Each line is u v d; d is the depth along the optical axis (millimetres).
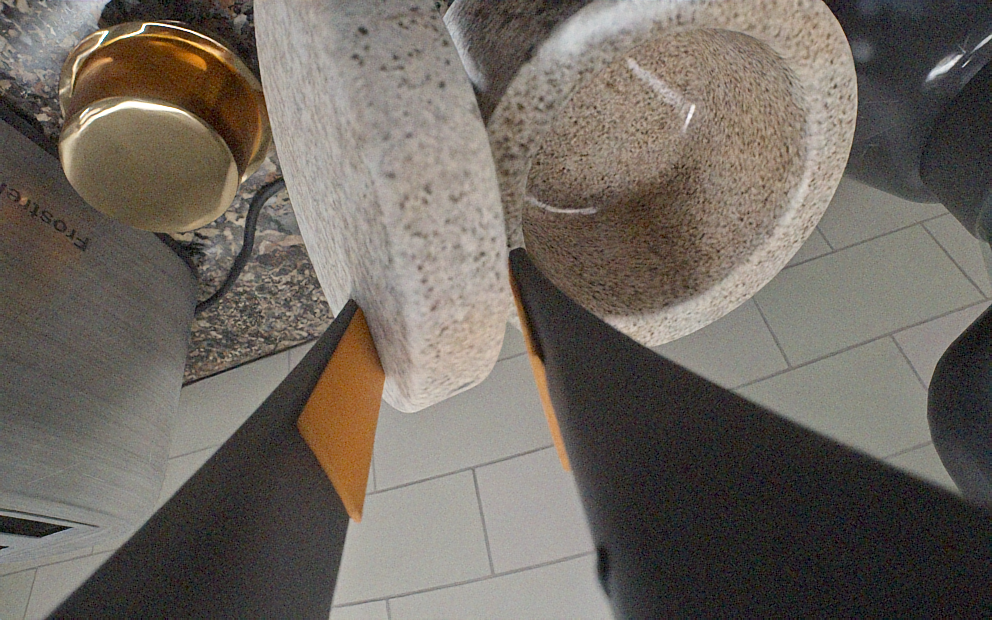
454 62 61
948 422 121
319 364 72
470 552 331
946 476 264
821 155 104
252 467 50
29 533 234
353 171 66
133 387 257
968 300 308
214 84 209
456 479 360
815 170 106
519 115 83
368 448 76
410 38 59
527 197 150
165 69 194
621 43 78
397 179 59
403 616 320
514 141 86
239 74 224
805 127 101
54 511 210
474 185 63
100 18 212
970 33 139
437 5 244
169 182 217
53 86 232
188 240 338
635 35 78
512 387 384
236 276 368
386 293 72
